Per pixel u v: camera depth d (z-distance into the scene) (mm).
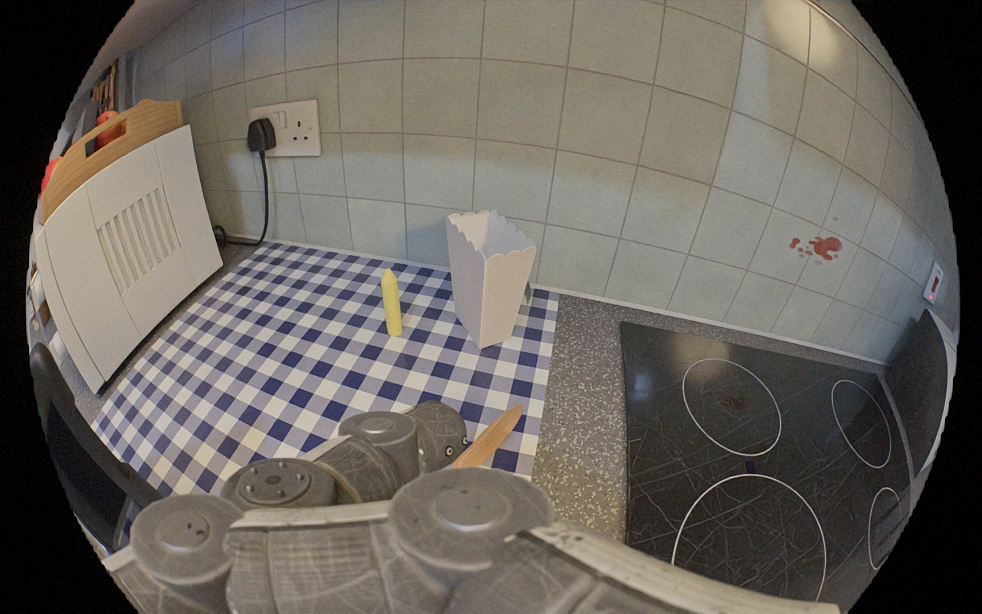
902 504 158
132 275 308
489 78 365
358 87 396
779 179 337
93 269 234
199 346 365
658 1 264
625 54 313
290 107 416
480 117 396
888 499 188
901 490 182
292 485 59
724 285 444
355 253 558
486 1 307
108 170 224
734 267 425
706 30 267
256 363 359
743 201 371
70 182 159
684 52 292
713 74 295
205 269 455
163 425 264
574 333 448
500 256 325
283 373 354
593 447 319
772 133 309
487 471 53
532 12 307
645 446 313
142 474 210
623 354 418
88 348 232
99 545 98
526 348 420
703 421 335
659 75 317
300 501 56
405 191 476
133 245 304
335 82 395
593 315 479
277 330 406
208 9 315
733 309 462
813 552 188
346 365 375
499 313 384
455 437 113
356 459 80
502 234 396
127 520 115
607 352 424
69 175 152
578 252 474
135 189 283
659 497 269
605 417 347
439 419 113
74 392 235
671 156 368
